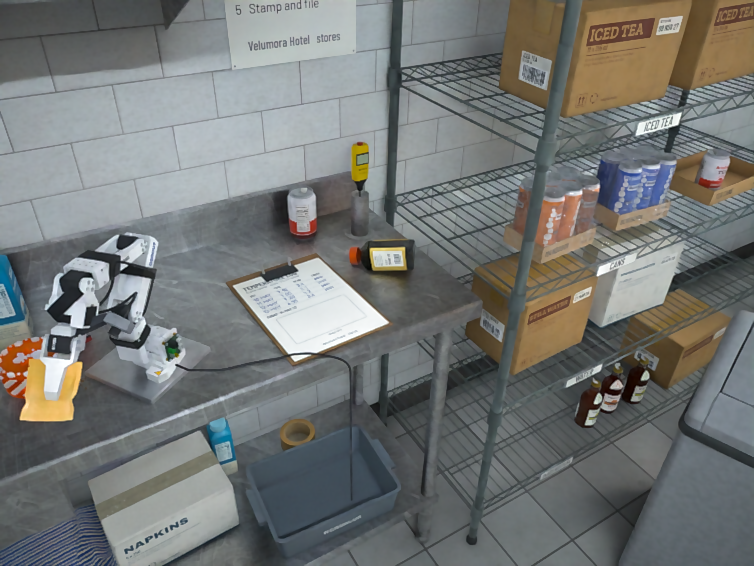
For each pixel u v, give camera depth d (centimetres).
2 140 112.8
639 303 179.0
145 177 130.3
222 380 106.9
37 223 123.5
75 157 120.9
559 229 138.6
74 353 84.3
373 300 127.2
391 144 154.9
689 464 142.2
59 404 85.8
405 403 222.9
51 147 117.7
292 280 131.6
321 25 132.5
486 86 166.7
